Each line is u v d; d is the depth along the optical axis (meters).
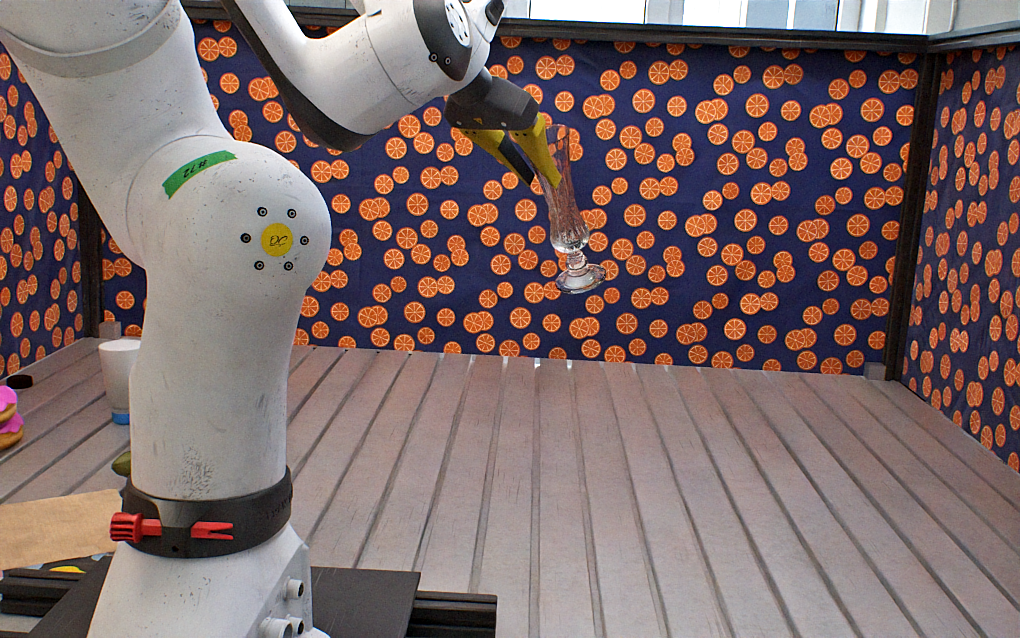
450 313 1.901
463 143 1.838
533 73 1.810
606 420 1.551
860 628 0.964
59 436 1.373
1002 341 1.480
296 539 0.791
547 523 1.161
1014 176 1.470
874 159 1.821
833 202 1.838
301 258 0.652
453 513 1.176
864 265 1.858
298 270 0.655
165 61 0.665
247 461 0.736
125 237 0.724
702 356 1.901
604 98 1.814
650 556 1.099
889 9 2.626
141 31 0.635
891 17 2.605
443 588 0.997
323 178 1.858
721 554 1.105
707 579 1.072
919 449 1.492
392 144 1.842
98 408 1.498
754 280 1.870
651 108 1.815
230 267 0.633
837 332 1.884
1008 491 1.339
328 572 0.939
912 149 1.795
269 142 1.849
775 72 1.796
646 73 1.803
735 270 1.867
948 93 1.725
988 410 1.513
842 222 1.844
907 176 1.814
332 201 1.866
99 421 1.441
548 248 1.870
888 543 1.157
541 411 1.580
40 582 0.910
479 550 1.112
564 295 1.887
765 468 1.379
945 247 1.703
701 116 1.815
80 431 1.397
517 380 1.750
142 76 0.656
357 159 1.850
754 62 1.794
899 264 1.827
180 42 0.672
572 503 1.222
